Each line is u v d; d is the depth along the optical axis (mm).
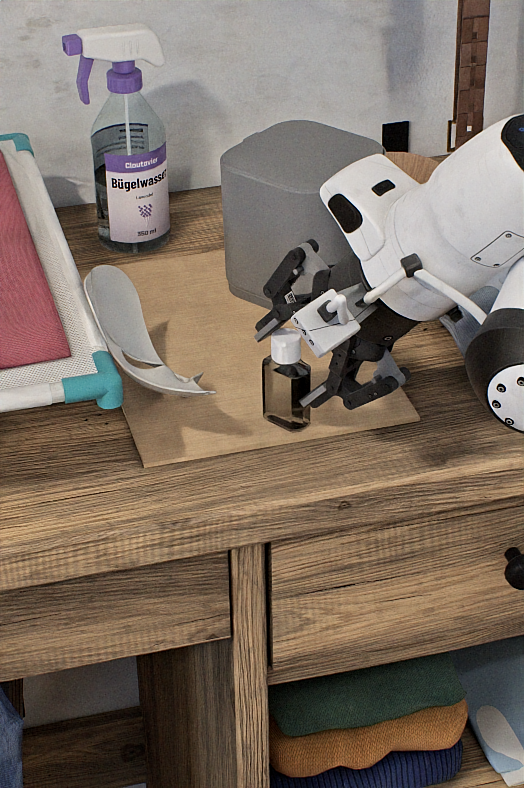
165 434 1436
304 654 1493
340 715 1650
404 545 1458
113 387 1302
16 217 1513
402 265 1211
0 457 1421
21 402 1289
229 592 1449
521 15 1835
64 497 1373
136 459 1415
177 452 1414
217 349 1549
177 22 1735
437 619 1514
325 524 1385
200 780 1786
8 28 1692
